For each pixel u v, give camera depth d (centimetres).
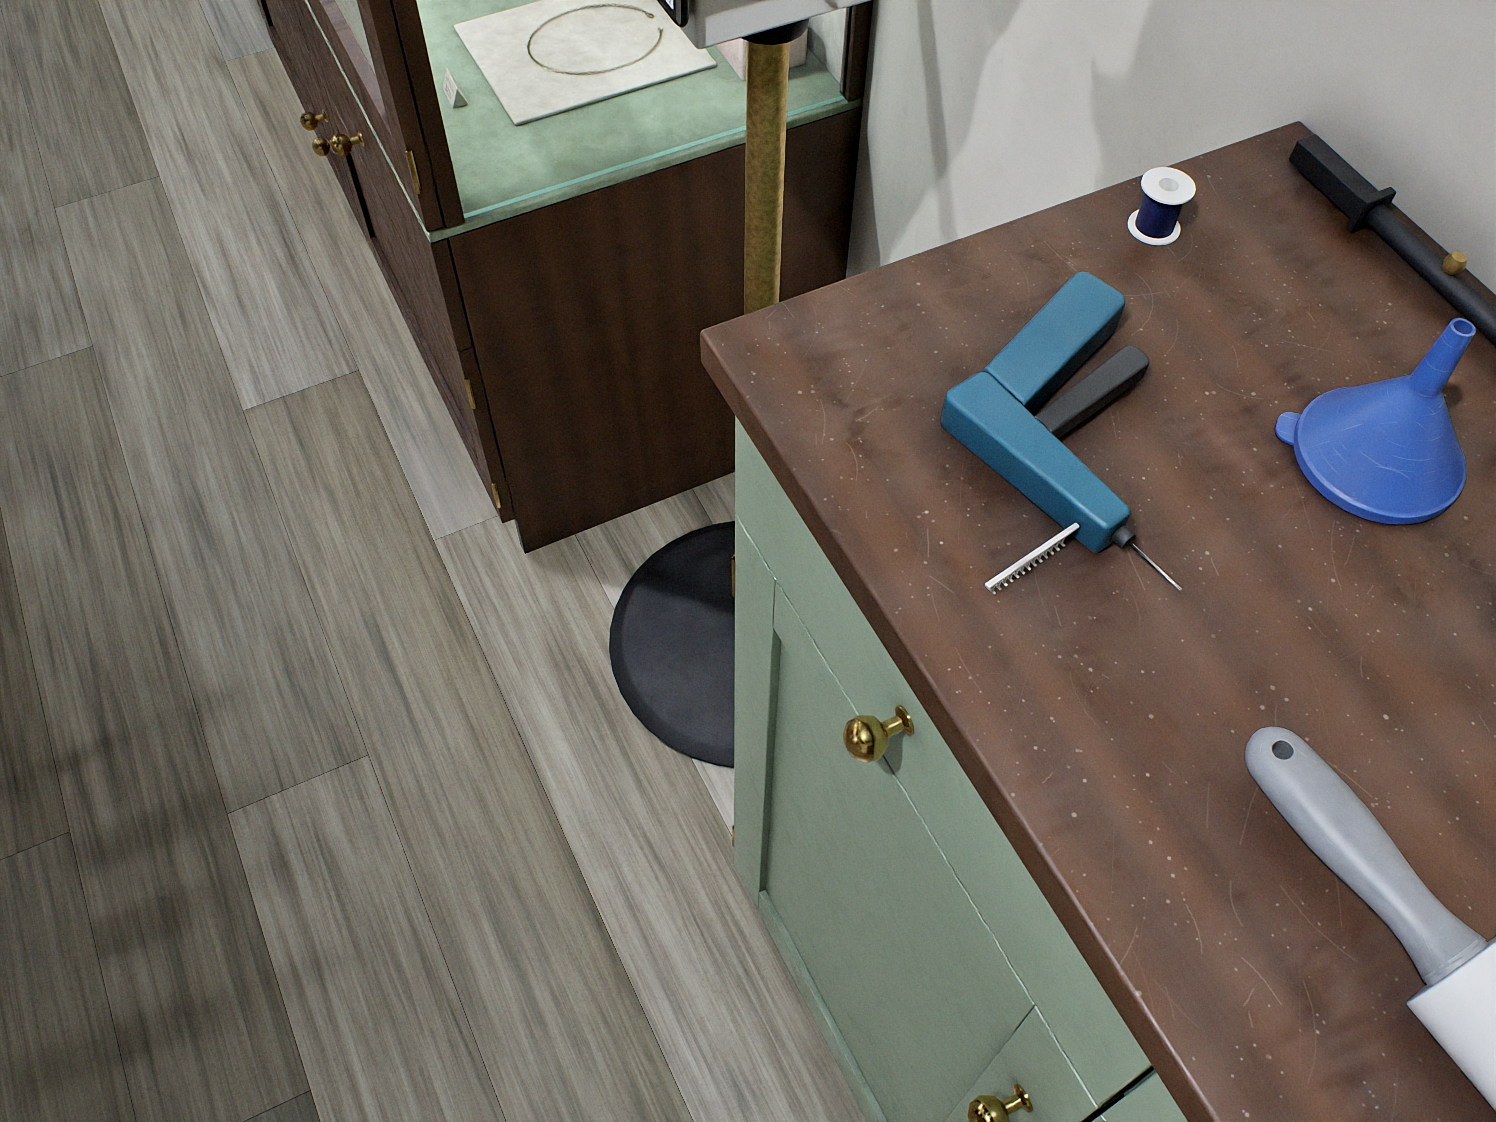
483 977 143.3
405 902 148.0
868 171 144.2
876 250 150.0
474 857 151.1
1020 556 64.4
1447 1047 49.2
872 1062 118.0
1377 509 65.2
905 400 70.0
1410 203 78.6
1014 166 117.2
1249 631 62.0
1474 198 74.2
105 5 245.5
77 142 222.6
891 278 75.2
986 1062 83.8
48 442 185.2
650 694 160.7
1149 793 57.3
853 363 71.4
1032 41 107.4
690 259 145.6
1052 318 70.0
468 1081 137.1
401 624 168.7
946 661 61.0
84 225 210.8
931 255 76.3
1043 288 74.8
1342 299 74.6
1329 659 61.2
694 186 137.2
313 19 148.5
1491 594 63.3
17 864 149.9
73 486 180.8
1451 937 49.9
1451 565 64.3
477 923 146.7
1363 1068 50.8
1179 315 73.7
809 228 150.7
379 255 186.8
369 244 194.4
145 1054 138.2
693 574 170.4
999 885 66.5
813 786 98.5
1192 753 58.4
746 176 103.9
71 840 151.7
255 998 141.7
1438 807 57.0
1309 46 81.0
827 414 69.4
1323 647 61.6
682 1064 138.3
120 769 156.8
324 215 212.2
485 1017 140.9
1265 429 69.1
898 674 68.5
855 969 109.5
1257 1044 51.3
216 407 189.0
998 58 112.9
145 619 168.7
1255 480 67.2
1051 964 63.8
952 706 59.7
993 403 66.6
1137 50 96.0
